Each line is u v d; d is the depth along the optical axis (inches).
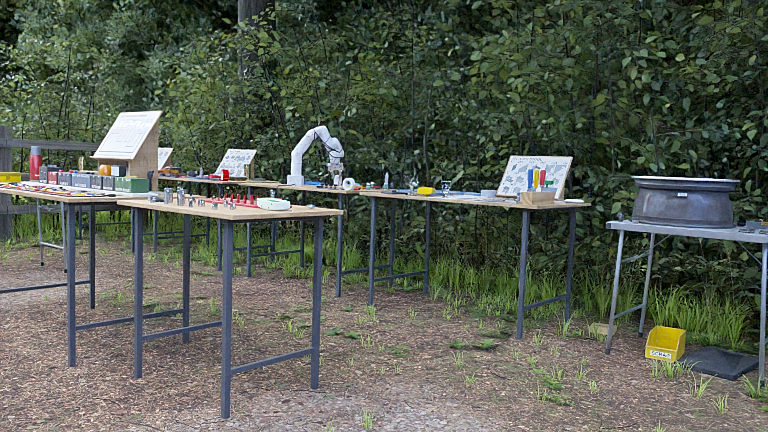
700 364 125.72
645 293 148.27
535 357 130.20
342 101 239.18
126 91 538.42
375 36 396.21
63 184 138.41
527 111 201.23
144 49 551.01
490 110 217.75
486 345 136.71
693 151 178.51
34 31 653.73
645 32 234.66
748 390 111.94
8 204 265.39
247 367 96.18
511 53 312.43
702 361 120.99
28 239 271.47
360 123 248.42
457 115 217.03
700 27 171.37
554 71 198.30
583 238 201.93
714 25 182.83
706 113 161.84
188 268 130.52
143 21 498.30
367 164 259.20
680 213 125.70
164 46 551.52
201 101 296.23
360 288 194.79
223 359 93.20
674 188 126.02
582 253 176.42
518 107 195.40
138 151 132.90
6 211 263.67
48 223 320.02
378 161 232.90
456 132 227.26
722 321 148.55
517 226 214.45
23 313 149.84
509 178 168.13
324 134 202.11
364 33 401.68
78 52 570.99
